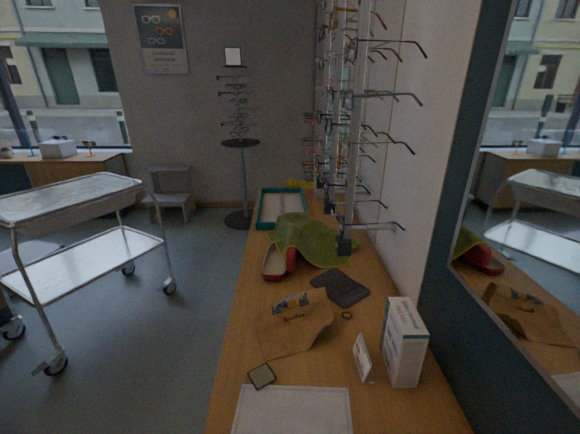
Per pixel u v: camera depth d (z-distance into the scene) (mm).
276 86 2804
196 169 3085
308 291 626
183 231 2723
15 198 1404
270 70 2746
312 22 2609
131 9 2496
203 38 2611
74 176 2697
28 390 1326
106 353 1508
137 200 3187
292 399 483
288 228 853
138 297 1896
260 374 519
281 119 2930
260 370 526
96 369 1425
